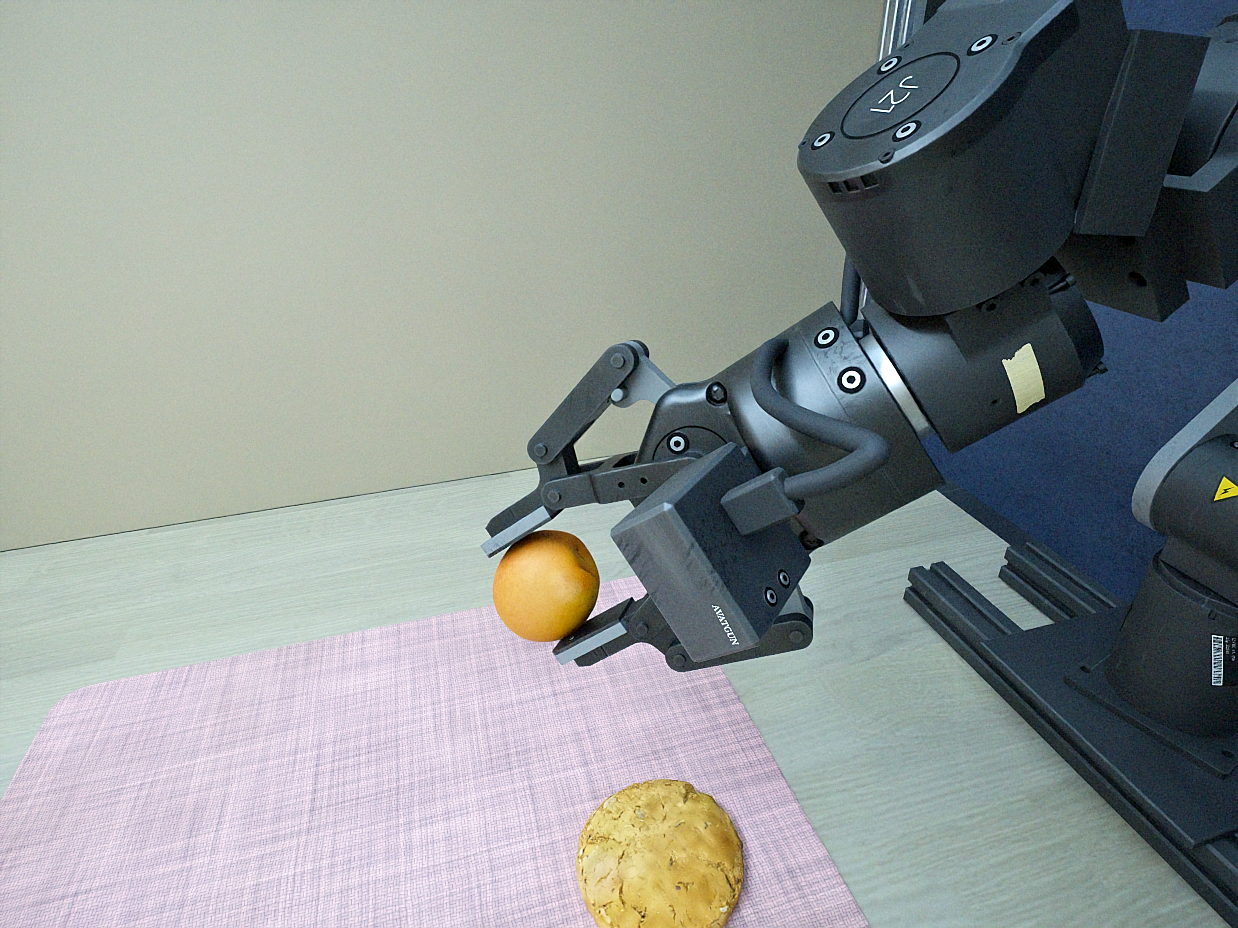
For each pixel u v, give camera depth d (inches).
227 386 23.48
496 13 20.72
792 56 23.64
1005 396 8.33
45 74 18.54
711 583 6.56
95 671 18.90
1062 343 7.93
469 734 16.72
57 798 15.46
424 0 20.09
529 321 25.36
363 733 16.82
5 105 18.60
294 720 17.21
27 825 14.90
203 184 20.65
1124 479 25.52
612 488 10.36
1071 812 14.70
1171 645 13.98
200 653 19.41
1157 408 23.94
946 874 13.62
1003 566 21.24
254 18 19.21
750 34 22.95
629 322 26.47
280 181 21.17
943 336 8.27
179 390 23.12
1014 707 16.97
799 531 9.99
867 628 19.69
